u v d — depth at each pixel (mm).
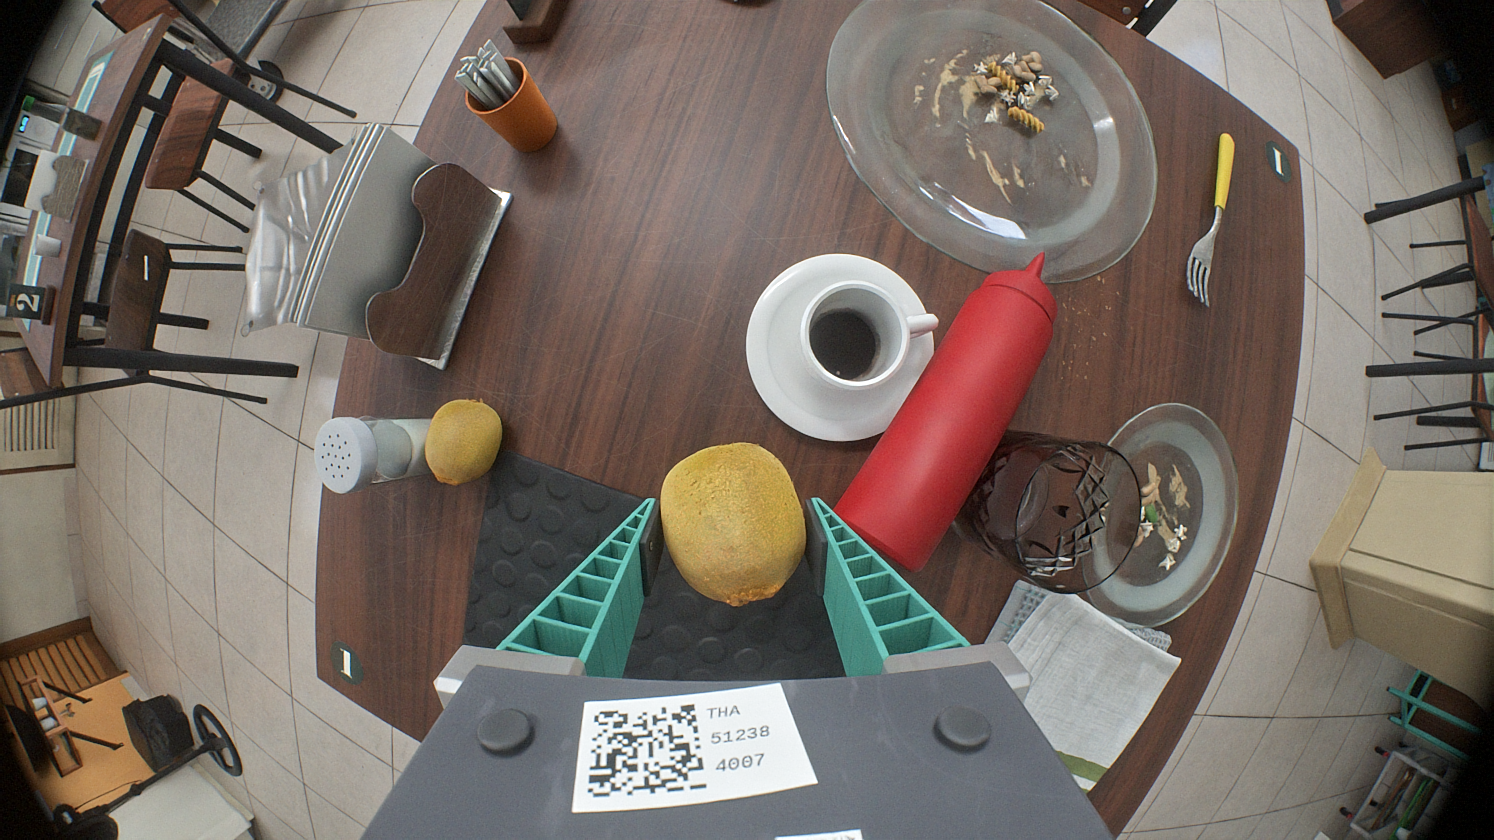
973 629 280
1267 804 965
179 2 386
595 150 285
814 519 143
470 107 229
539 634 88
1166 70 258
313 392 1098
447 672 64
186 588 1175
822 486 283
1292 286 256
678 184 282
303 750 1156
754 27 276
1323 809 935
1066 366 273
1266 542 963
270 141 1096
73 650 1063
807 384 278
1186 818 992
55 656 917
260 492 1123
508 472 288
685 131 281
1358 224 891
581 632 84
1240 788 975
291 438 1108
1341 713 934
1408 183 837
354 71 1070
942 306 276
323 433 208
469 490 295
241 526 1135
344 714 1131
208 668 1184
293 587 1125
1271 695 965
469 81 210
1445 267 826
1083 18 261
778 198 280
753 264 281
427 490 297
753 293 282
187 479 1153
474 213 264
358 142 180
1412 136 808
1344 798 922
